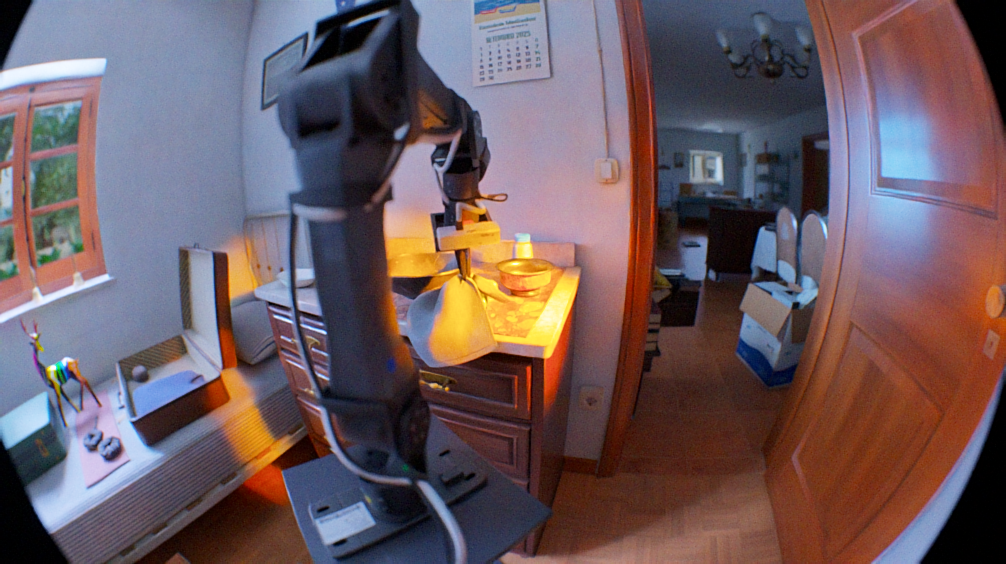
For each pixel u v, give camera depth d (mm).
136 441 441
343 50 223
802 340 1174
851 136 494
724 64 2576
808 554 302
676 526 732
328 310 210
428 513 242
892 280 354
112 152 689
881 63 272
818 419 581
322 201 188
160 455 444
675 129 7191
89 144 613
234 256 1466
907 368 248
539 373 523
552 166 892
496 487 286
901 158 295
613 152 822
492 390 560
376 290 213
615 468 1024
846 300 558
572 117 839
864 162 453
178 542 429
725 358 1717
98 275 746
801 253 1479
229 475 632
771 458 814
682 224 7105
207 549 479
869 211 454
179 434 553
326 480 276
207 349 886
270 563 551
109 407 488
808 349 779
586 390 971
